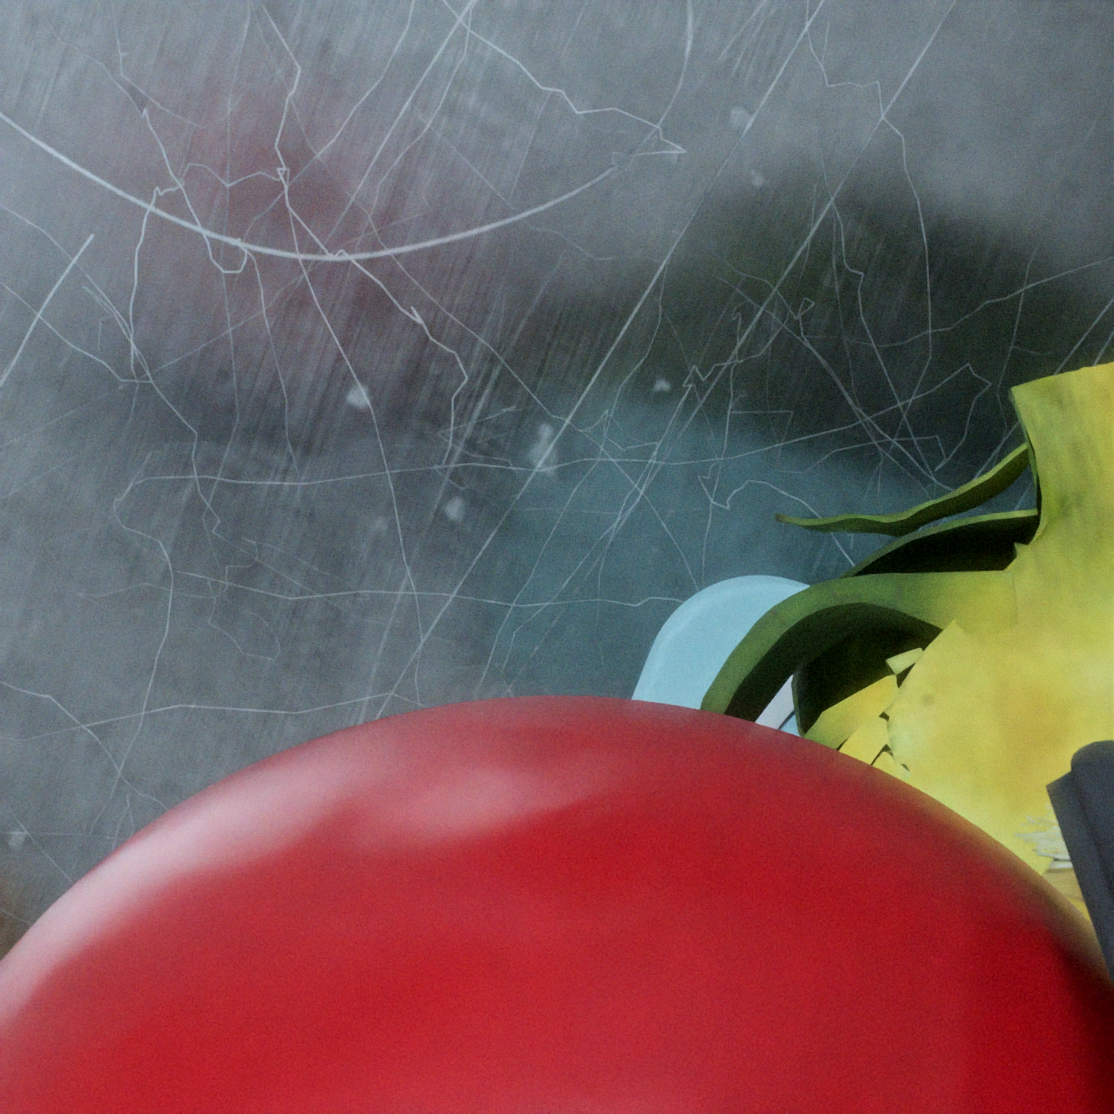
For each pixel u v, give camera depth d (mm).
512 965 75
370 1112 72
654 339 283
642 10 274
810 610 212
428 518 284
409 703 289
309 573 284
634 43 275
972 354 288
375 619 286
